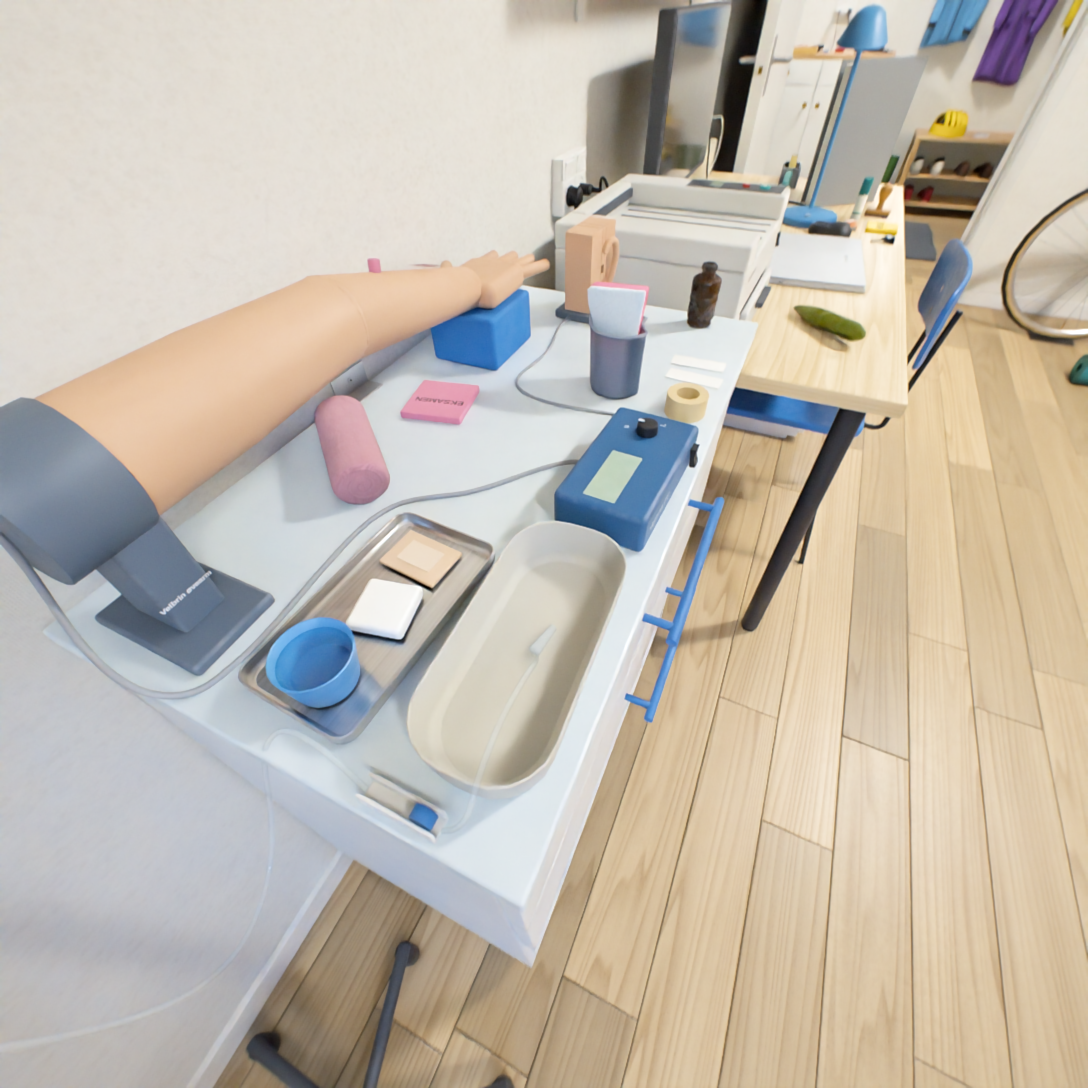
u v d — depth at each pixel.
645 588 0.435
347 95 0.537
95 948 0.566
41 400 0.301
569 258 0.732
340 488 0.489
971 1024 0.859
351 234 0.594
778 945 0.936
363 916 0.982
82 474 0.292
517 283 0.683
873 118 1.375
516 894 0.290
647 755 1.174
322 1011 0.892
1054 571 1.503
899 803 1.092
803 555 1.523
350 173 0.568
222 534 0.493
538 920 0.514
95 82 0.358
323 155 0.532
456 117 0.694
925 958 0.919
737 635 1.384
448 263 0.709
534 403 0.635
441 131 0.676
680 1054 0.844
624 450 0.498
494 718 0.357
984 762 1.144
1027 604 1.427
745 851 1.039
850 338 0.920
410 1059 0.848
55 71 0.338
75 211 0.368
